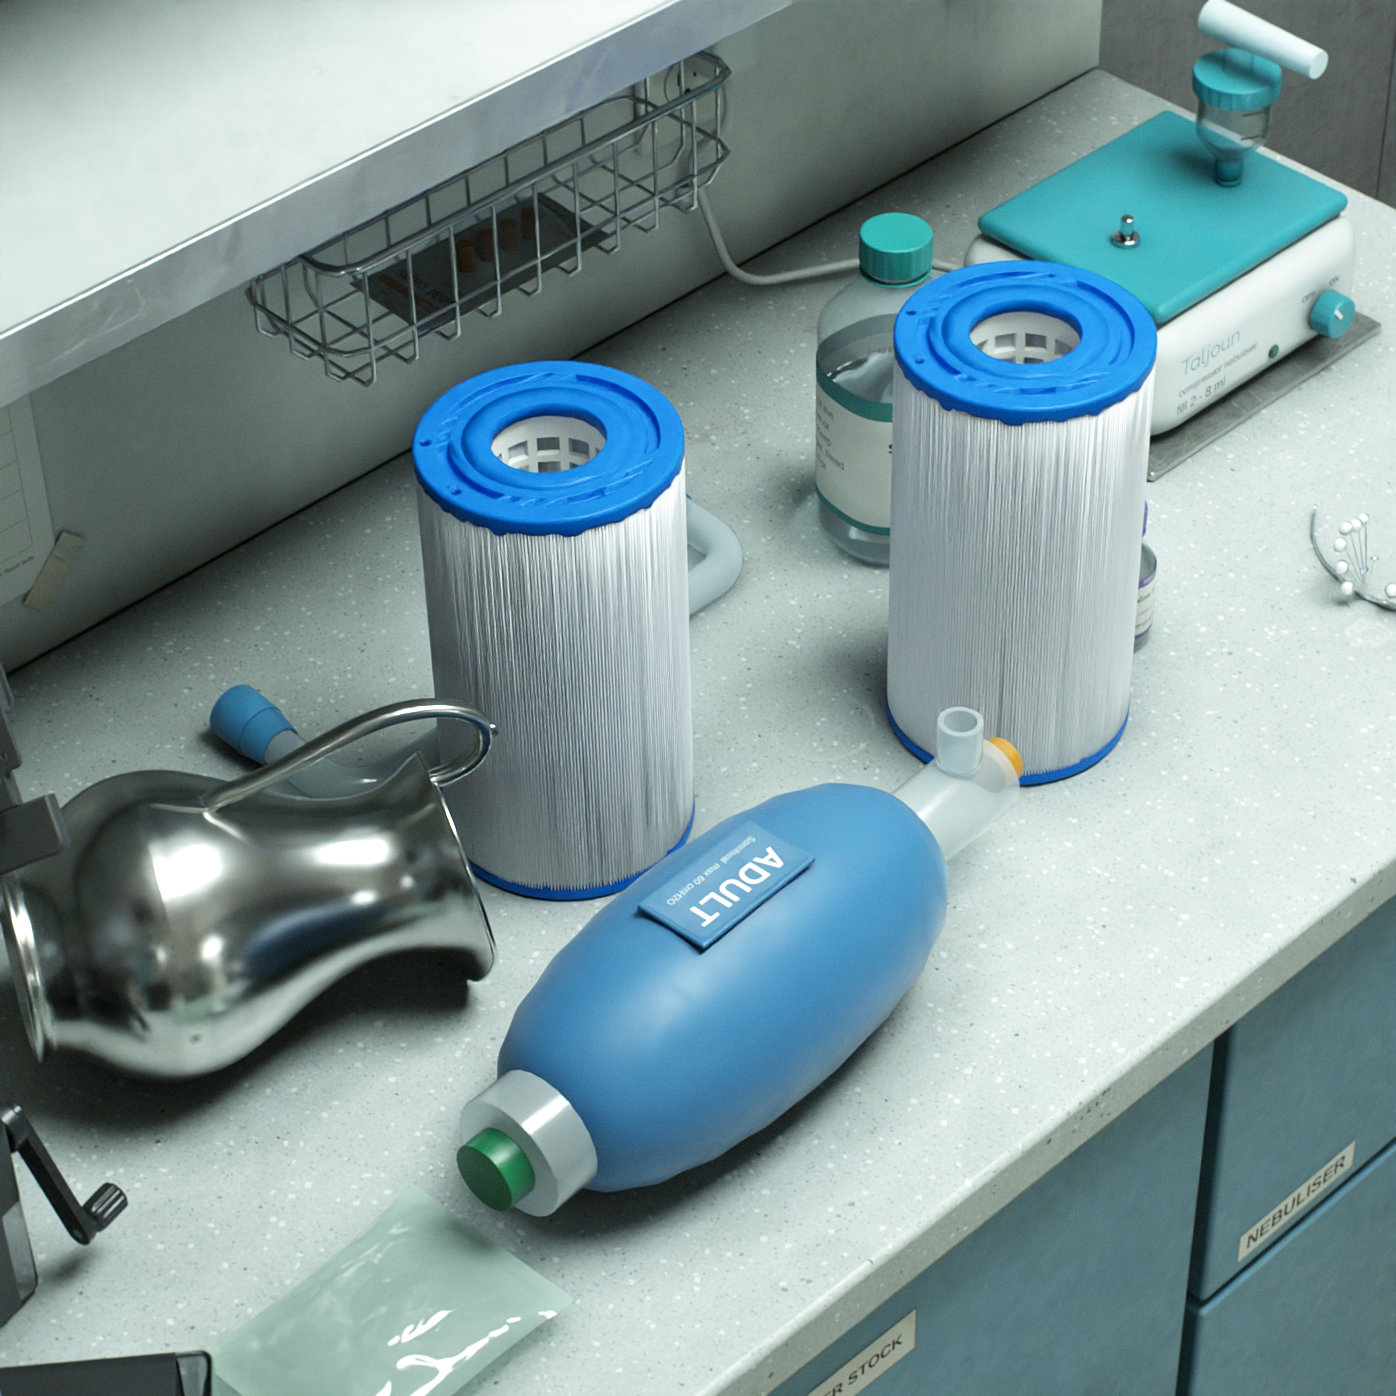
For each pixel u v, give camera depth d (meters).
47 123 1.513
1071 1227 1.710
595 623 1.603
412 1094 1.616
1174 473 1.965
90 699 1.836
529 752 1.651
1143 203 2.000
